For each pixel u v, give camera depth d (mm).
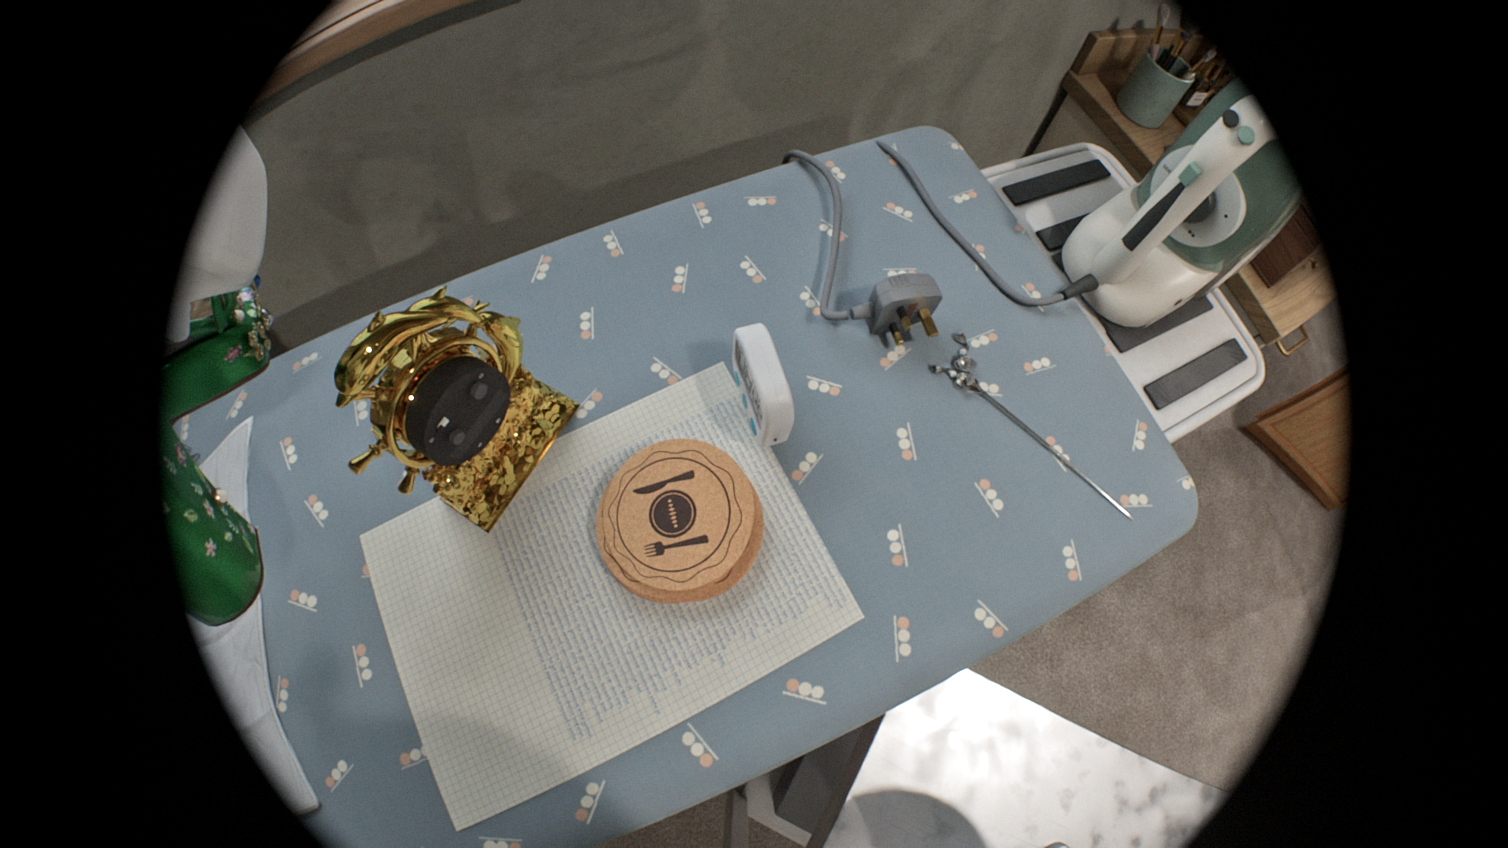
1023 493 370
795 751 313
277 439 371
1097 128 747
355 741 303
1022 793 394
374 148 448
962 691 421
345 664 319
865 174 467
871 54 596
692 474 347
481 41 410
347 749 301
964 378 396
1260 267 611
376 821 286
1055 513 365
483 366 277
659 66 508
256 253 116
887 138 485
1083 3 622
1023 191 484
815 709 321
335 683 315
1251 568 1231
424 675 320
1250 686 1126
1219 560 1239
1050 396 396
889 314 382
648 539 332
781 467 372
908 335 411
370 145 443
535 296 416
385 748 303
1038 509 366
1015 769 400
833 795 426
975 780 398
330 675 316
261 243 118
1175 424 412
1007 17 611
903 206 455
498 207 578
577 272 425
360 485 361
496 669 323
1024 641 1173
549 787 300
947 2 561
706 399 389
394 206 513
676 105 559
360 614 331
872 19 551
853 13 535
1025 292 428
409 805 292
